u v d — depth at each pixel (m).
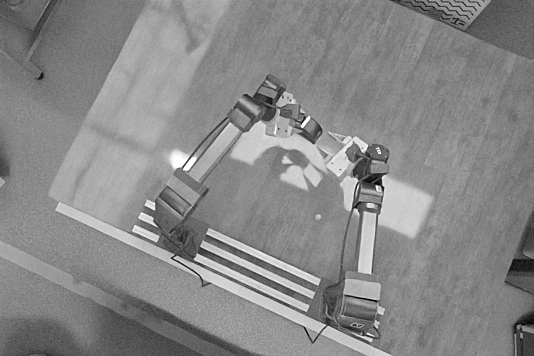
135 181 1.660
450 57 1.727
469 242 1.635
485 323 1.598
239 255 1.626
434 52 1.729
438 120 1.694
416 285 1.614
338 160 1.364
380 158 1.260
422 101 1.703
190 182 1.191
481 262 1.625
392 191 1.658
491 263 1.625
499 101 1.704
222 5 1.751
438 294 1.610
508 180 1.665
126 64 1.719
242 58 1.723
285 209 1.648
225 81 1.711
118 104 1.698
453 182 1.663
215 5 1.751
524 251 2.221
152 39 1.732
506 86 1.712
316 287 1.612
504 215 1.648
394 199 1.654
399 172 1.667
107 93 1.704
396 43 1.733
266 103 1.233
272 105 1.231
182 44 1.730
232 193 1.655
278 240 1.633
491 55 1.728
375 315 1.156
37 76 2.494
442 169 1.669
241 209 1.648
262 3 1.753
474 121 1.694
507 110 1.700
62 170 1.664
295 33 1.737
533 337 2.187
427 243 1.634
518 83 1.714
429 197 1.656
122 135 1.682
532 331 2.195
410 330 1.594
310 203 1.651
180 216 1.202
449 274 1.619
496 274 1.620
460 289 1.613
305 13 1.748
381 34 1.738
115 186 1.657
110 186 1.657
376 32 1.739
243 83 1.710
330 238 1.635
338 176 1.343
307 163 1.671
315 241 1.633
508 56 1.728
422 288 1.613
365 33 1.738
